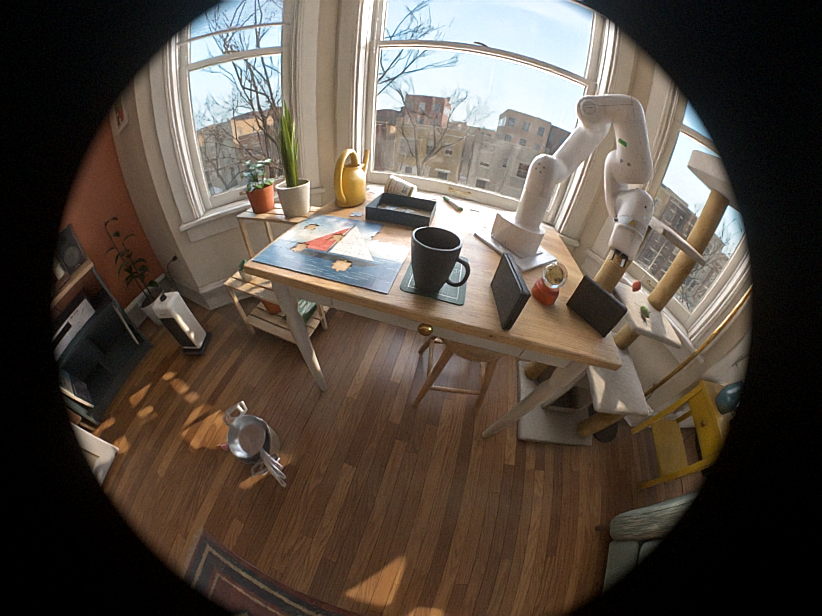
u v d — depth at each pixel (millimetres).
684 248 300
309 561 458
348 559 491
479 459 820
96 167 403
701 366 458
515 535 557
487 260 554
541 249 631
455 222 709
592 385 637
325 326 1251
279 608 266
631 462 685
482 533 581
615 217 342
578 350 361
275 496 625
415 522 625
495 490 714
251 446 667
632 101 184
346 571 452
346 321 1331
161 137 511
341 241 556
